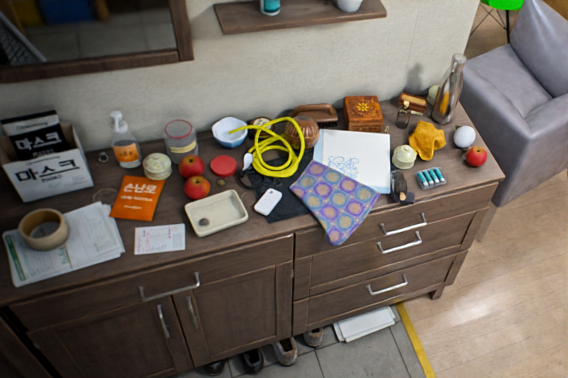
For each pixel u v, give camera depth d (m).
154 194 1.505
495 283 2.563
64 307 1.374
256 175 1.613
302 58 1.622
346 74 1.742
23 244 1.364
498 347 2.381
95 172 1.522
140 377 1.833
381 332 2.320
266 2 1.360
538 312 2.518
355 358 2.235
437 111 1.844
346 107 1.768
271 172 1.620
